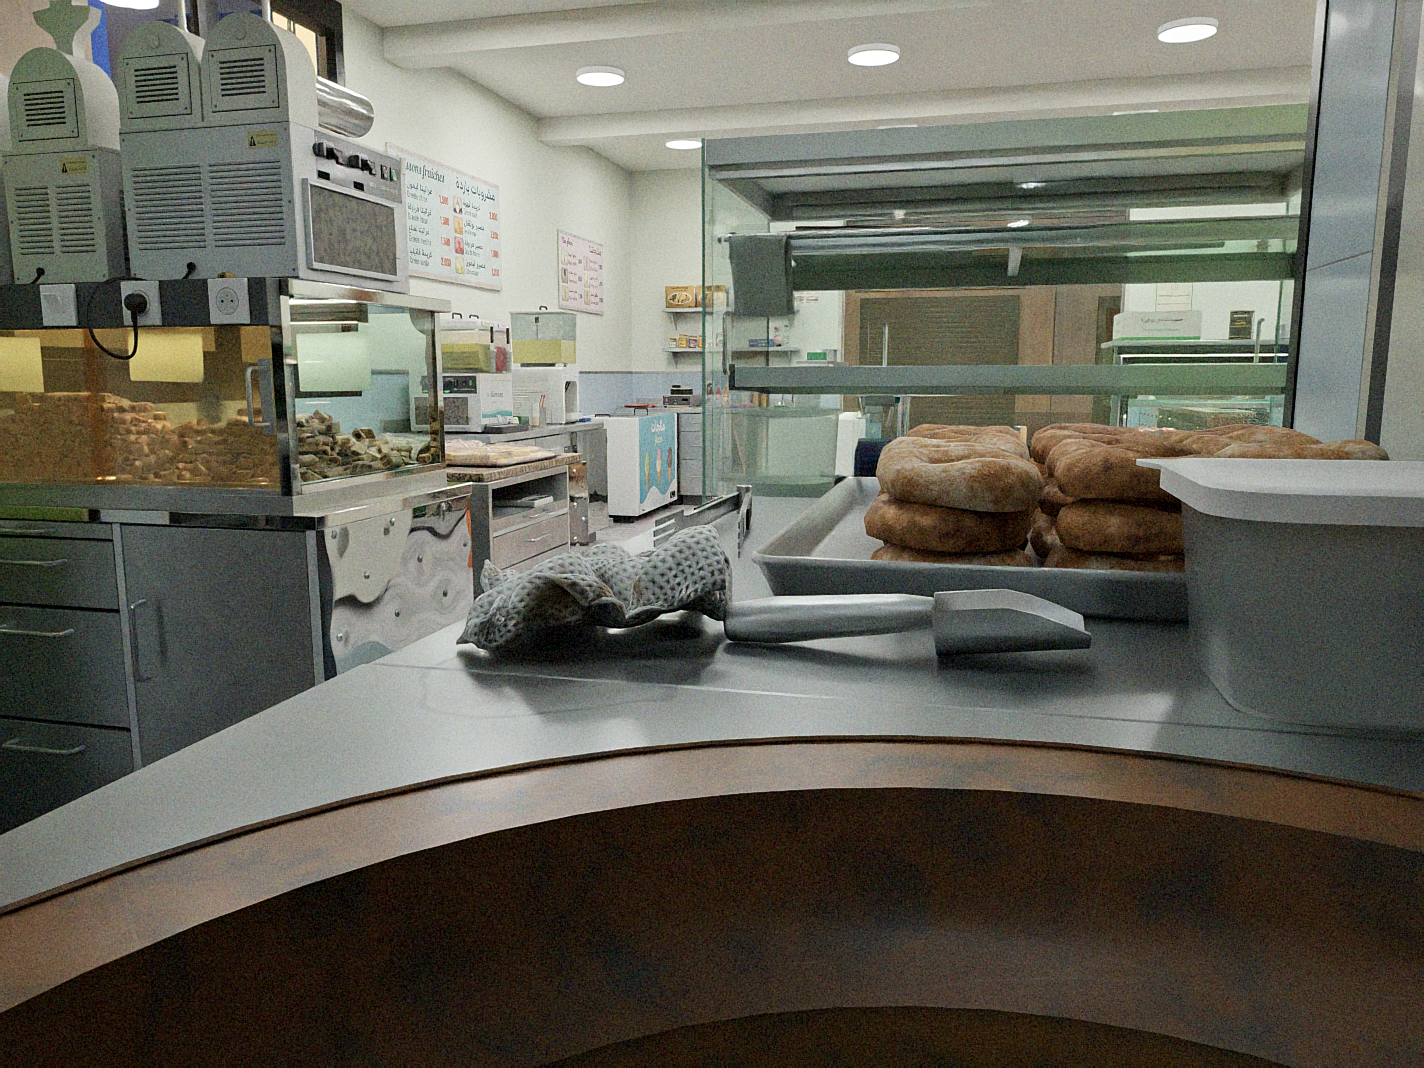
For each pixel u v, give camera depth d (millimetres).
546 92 6983
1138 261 2368
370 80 5579
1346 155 1063
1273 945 311
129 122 2194
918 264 2458
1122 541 594
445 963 298
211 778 356
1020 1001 323
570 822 320
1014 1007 323
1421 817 317
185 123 2157
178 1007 252
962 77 6656
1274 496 380
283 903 273
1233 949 315
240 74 2109
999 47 6046
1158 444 692
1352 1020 296
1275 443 780
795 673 479
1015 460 645
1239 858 317
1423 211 851
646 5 5298
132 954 245
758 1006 322
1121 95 6690
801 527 775
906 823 341
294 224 2128
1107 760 364
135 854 300
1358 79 1037
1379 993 296
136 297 1980
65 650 2245
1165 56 6226
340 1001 280
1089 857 332
